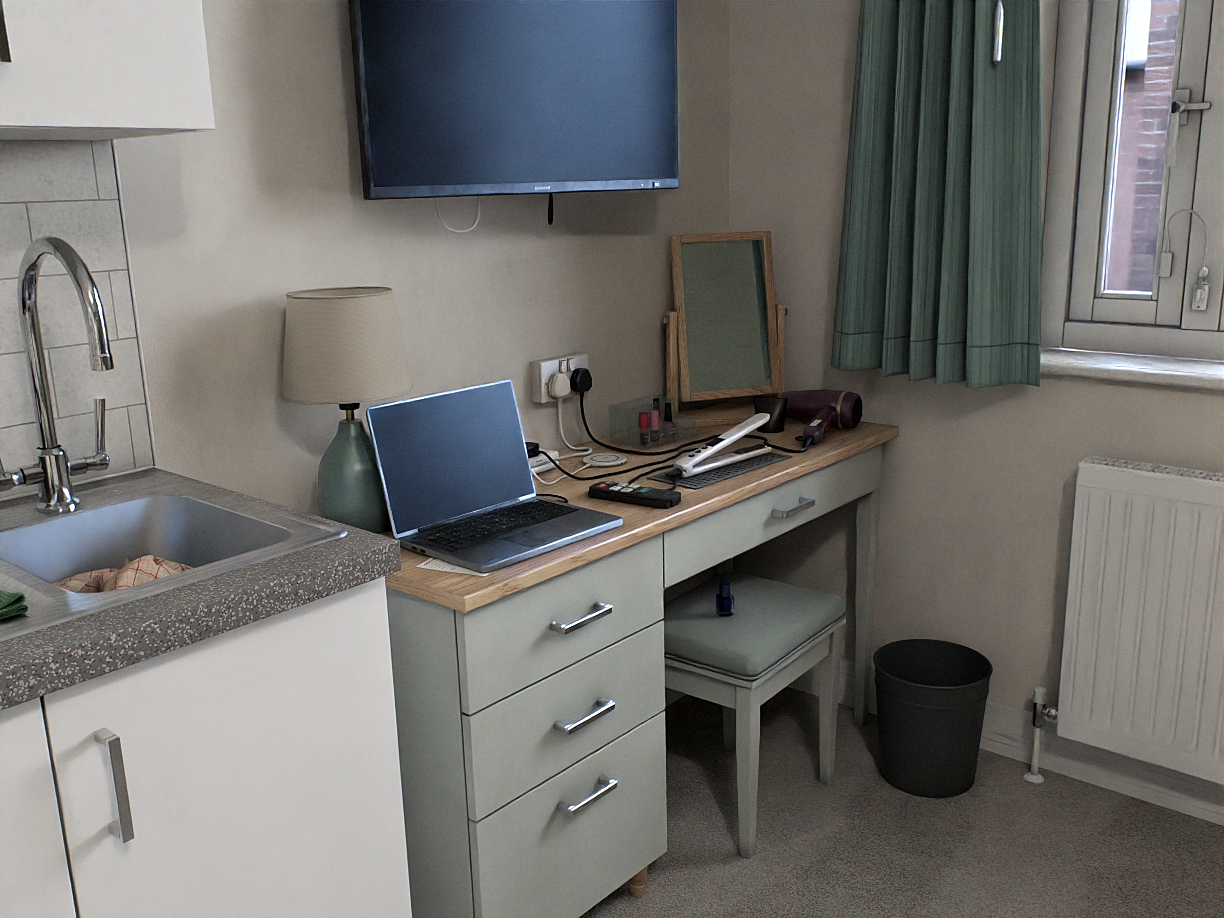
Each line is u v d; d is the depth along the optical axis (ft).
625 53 6.864
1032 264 7.234
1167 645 7.059
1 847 3.380
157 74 4.308
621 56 6.845
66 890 3.557
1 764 3.345
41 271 4.998
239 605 3.799
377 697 4.434
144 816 3.730
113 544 4.899
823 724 7.880
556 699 5.721
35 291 4.611
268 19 5.692
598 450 7.700
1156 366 7.211
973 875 6.916
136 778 3.688
